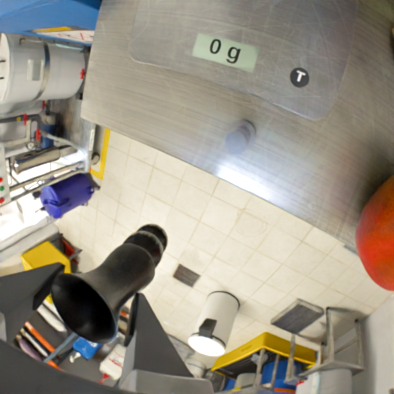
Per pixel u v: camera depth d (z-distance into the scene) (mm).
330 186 163
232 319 1155
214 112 204
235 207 1105
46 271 86
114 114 268
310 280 976
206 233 1260
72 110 1263
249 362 1294
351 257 798
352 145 139
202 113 211
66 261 1919
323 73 118
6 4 232
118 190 1518
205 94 201
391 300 603
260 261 1125
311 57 118
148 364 52
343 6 80
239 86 160
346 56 100
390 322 499
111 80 252
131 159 1360
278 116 172
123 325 2020
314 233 900
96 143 1473
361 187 143
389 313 555
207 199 1179
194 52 167
